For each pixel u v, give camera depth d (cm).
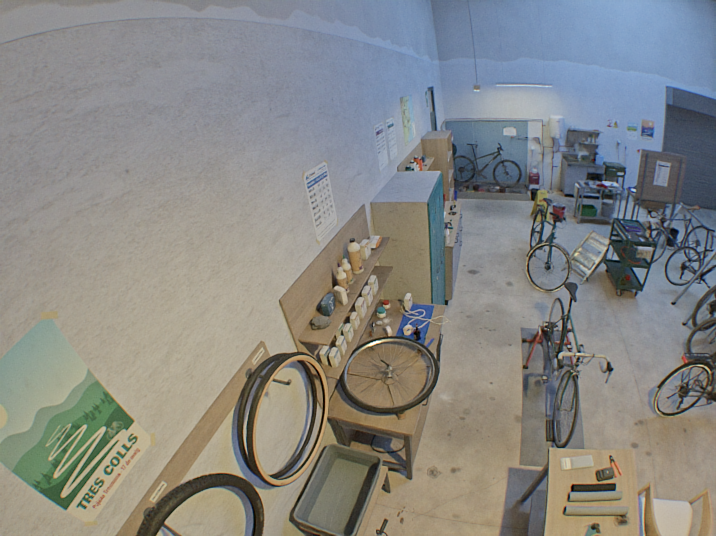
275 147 143.0
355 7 209.0
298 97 155.4
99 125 65.2
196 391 107.2
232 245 123.4
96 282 71.0
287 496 167.4
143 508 75.9
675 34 353.8
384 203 263.8
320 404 201.0
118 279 77.8
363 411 200.9
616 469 126.1
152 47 73.8
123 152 74.4
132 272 82.2
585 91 554.2
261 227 139.7
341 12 188.3
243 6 105.2
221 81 105.1
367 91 245.5
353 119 223.6
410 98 387.4
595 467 132.9
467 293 430.0
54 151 54.3
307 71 159.8
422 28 468.7
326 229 197.8
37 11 34.8
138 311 84.7
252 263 135.9
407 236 273.2
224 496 117.4
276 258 152.2
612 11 411.5
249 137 125.5
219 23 96.4
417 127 432.4
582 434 223.9
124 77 68.3
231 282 124.3
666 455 170.4
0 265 44.2
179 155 94.0
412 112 399.9
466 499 206.9
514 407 269.5
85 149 62.8
